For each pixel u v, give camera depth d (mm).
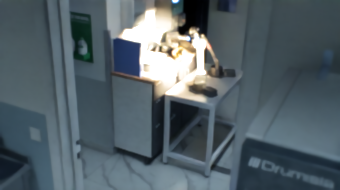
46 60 2028
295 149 943
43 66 2055
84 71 3845
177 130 4339
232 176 1783
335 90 1232
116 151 4144
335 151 922
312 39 1402
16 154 2432
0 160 2437
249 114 1612
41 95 2167
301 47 1430
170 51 4286
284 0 1396
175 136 4453
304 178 911
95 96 3901
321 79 1302
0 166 2383
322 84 1272
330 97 1186
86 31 3643
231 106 5149
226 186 3675
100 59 3697
